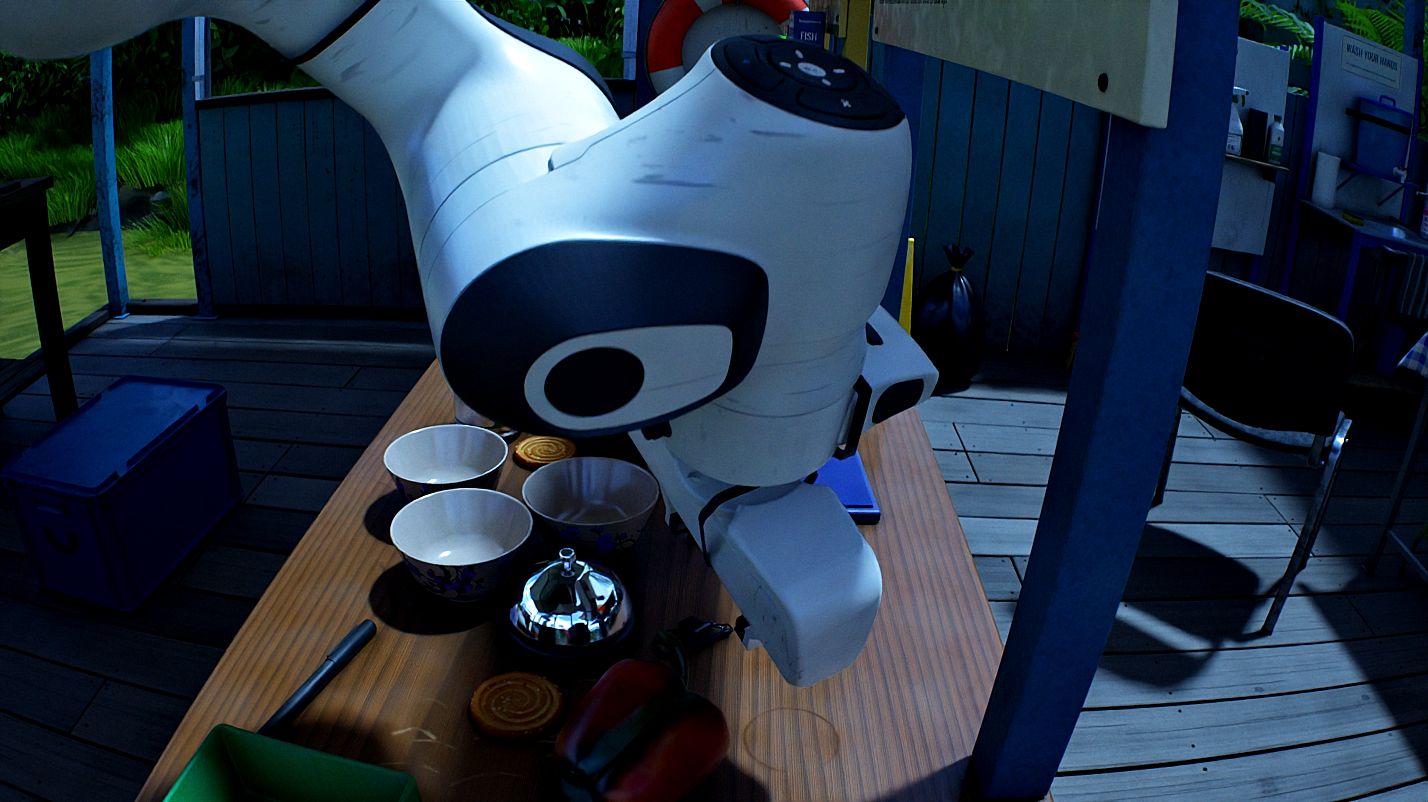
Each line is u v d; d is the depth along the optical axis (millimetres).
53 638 1628
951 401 3088
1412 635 1859
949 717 533
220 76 9123
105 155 3204
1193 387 1907
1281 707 1670
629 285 282
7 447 2380
